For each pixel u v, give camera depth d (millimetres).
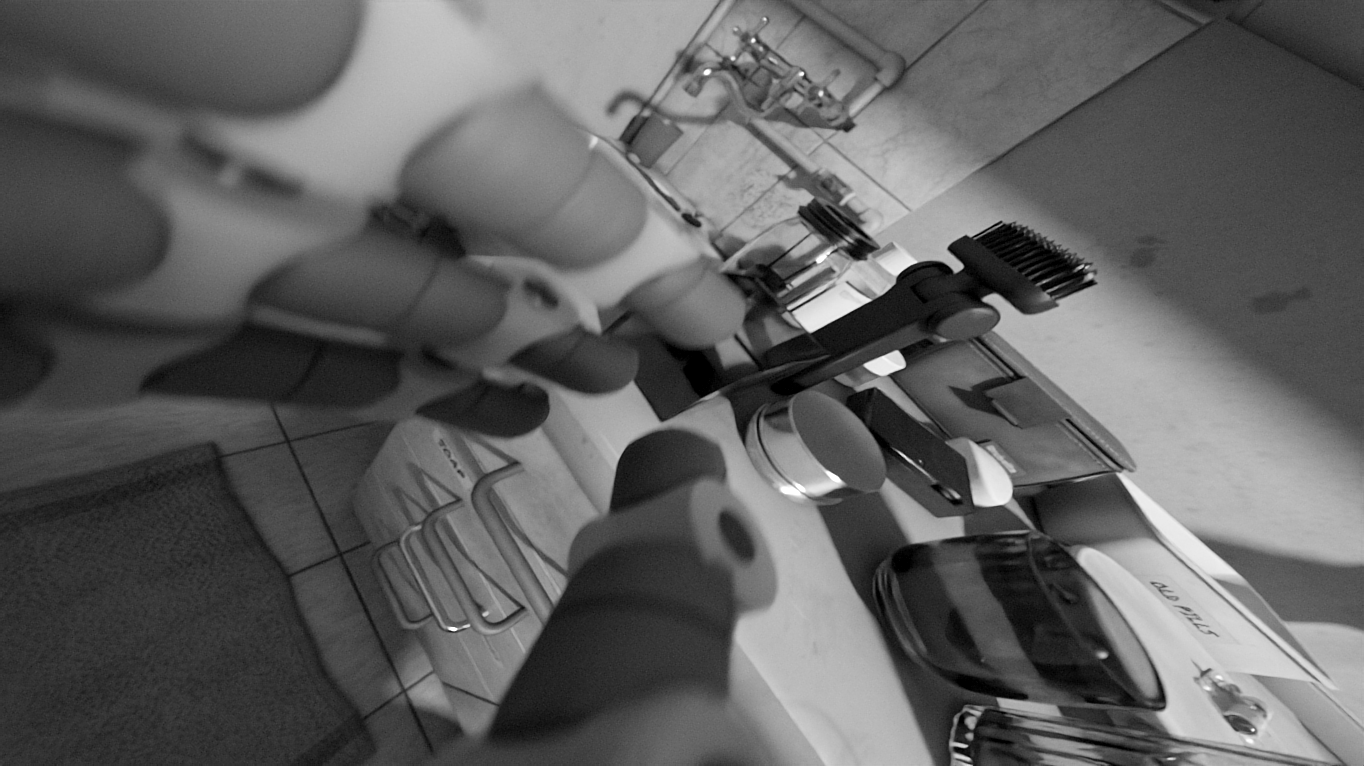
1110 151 454
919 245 585
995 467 381
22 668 482
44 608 516
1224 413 450
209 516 649
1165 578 349
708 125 730
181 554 605
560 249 54
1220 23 392
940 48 513
